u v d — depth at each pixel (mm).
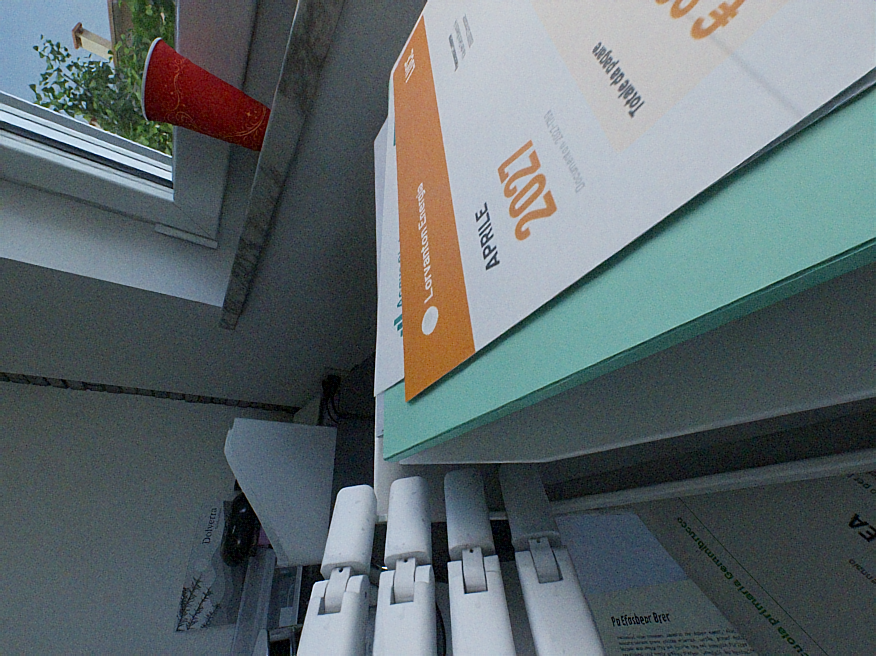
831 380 53
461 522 117
